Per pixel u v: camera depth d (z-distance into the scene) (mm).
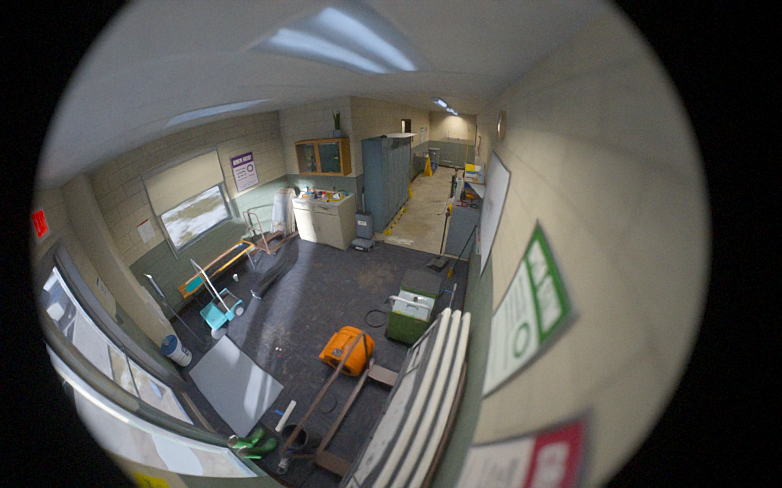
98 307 580
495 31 394
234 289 2890
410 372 1360
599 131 238
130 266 1477
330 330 2334
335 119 2815
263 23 349
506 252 1092
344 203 3343
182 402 1106
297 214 3720
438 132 8138
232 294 2577
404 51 794
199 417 1132
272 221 3900
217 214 5739
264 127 3184
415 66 1087
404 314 1795
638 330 100
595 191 288
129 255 1459
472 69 966
